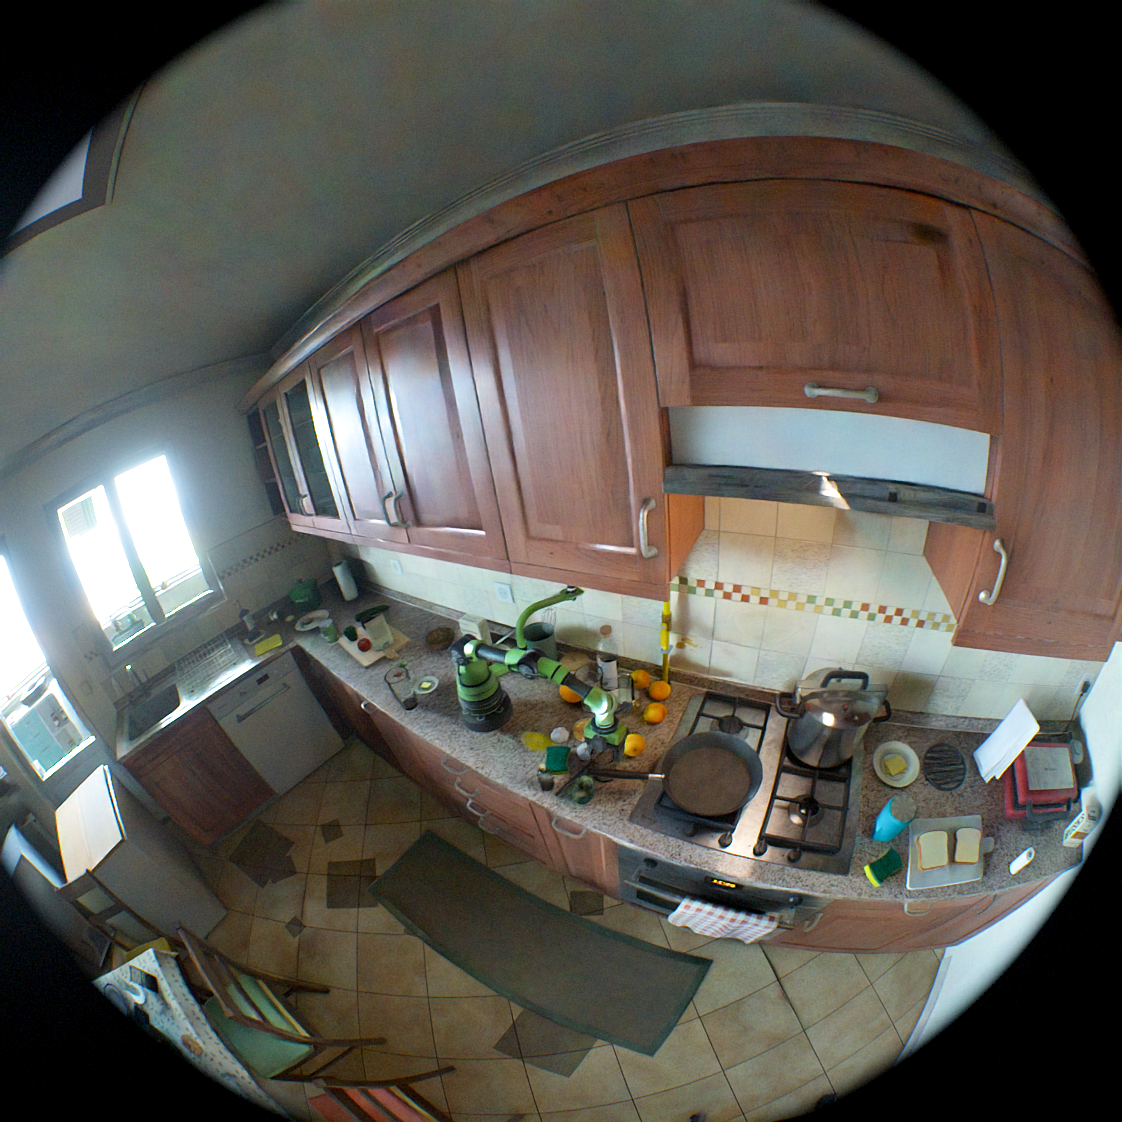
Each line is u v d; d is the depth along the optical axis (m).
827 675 0.737
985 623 0.357
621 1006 0.698
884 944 0.419
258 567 2.084
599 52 0.232
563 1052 0.515
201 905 0.789
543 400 0.718
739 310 0.455
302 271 0.988
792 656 0.950
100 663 1.134
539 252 0.573
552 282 0.593
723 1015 0.540
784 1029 0.355
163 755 1.124
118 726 1.075
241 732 1.535
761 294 0.423
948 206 0.140
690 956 0.850
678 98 0.357
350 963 0.860
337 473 1.306
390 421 1.005
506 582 1.508
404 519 1.157
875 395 0.372
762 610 0.959
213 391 1.642
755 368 0.485
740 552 0.936
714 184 0.363
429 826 1.637
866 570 0.741
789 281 0.388
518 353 0.700
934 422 0.340
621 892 0.976
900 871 0.393
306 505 1.620
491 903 1.224
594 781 0.930
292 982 0.575
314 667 1.931
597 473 0.724
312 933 0.966
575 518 0.797
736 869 0.602
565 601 1.371
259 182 0.400
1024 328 0.151
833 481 0.477
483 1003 0.754
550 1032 0.615
